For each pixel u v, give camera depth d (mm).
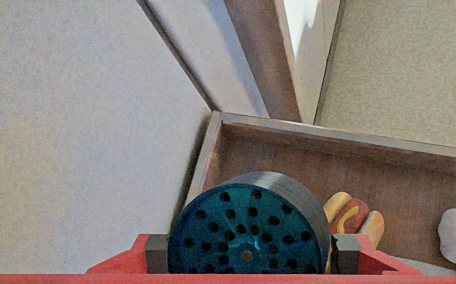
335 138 418
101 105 291
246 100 604
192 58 415
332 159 458
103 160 304
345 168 452
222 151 473
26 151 235
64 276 145
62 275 146
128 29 306
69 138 266
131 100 325
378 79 1414
